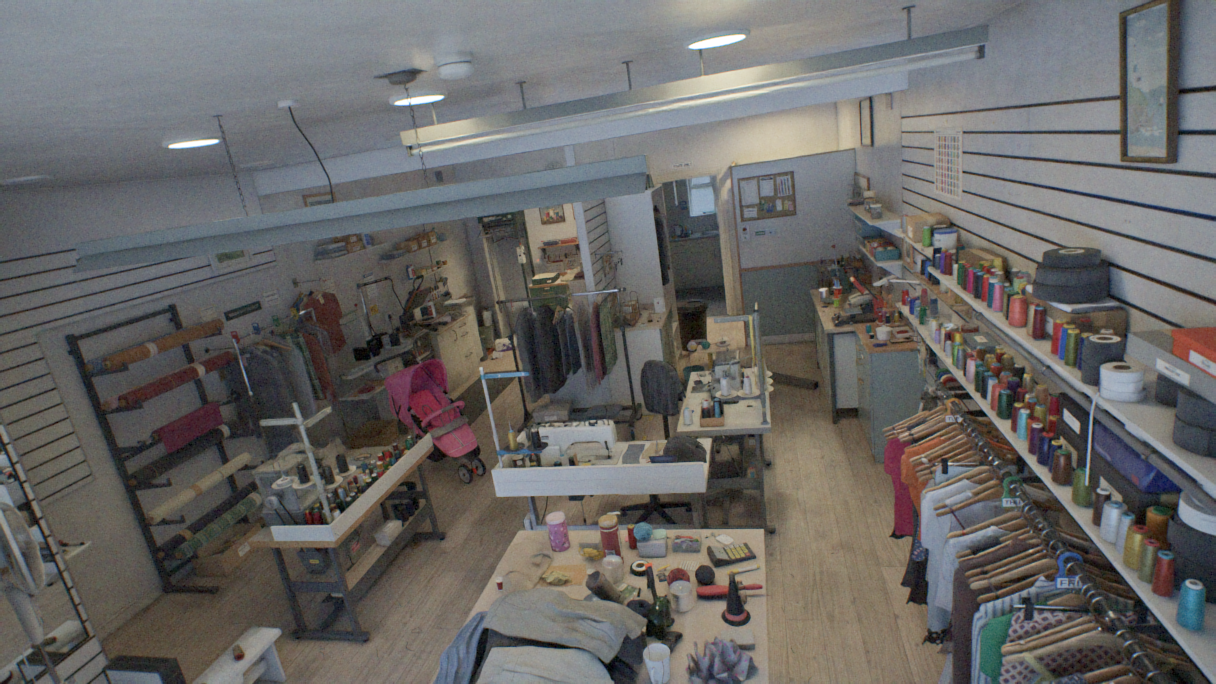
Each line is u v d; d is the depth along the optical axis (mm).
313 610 4216
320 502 3830
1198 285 1657
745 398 4011
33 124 1874
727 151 8842
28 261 3984
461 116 3702
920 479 2759
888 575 3710
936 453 2851
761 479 4157
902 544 3954
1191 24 1606
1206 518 1468
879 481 4667
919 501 3035
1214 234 1584
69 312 4195
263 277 5873
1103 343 1750
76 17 1026
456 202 2120
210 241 2355
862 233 6035
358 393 6420
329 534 3573
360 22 1321
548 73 2506
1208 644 1405
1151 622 1788
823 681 3077
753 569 2633
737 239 7719
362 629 3957
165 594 4665
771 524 4361
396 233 8084
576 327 6374
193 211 5178
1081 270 2016
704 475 3574
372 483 4010
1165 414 1589
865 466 4895
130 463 4532
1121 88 1863
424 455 4565
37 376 3983
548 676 1993
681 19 1837
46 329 4052
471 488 5526
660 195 7603
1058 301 2075
